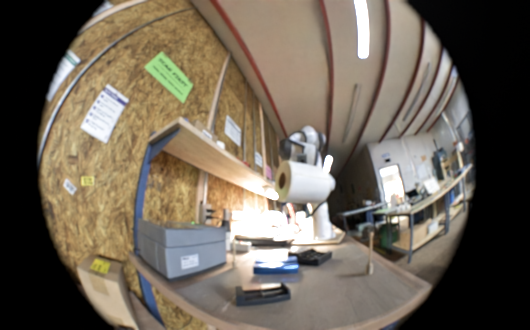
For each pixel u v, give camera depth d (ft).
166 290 0.495
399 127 9.463
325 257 1.085
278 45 4.810
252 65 5.546
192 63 2.702
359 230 9.159
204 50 3.224
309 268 1.010
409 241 2.411
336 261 1.005
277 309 0.441
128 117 1.281
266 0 2.642
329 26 3.181
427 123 7.071
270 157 8.271
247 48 4.847
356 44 3.811
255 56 5.411
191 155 1.806
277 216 4.166
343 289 0.478
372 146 12.879
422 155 8.495
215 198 2.936
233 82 5.027
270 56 5.412
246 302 0.498
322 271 0.869
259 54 5.307
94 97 0.673
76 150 0.496
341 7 2.186
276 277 0.918
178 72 2.251
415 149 9.384
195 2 2.302
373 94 6.644
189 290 0.580
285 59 5.537
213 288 0.684
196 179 2.511
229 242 2.074
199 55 2.982
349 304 0.301
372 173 12.758
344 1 1.794
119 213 0.988
